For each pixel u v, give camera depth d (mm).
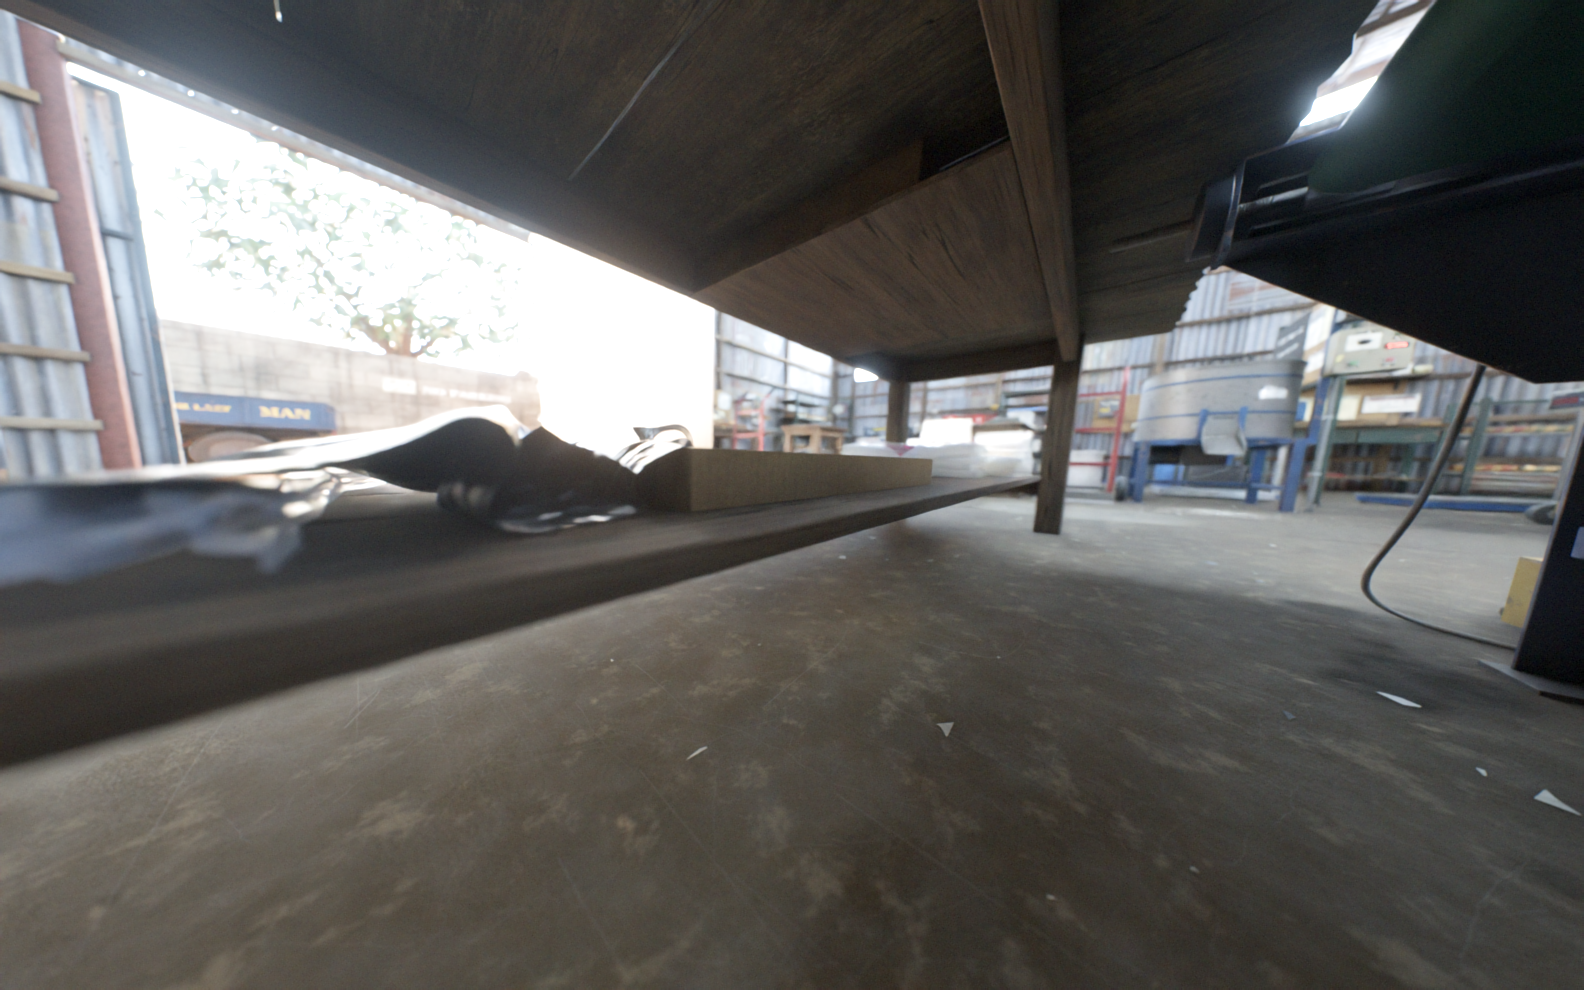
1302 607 571
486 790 234
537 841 204
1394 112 308
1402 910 179
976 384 6115
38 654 55
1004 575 709
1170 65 350
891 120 411
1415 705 335
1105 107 392
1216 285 4429
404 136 388
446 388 5261
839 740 281
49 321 1997
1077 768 259
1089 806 231
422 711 305
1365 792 244
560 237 514
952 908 176
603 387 1341
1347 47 332
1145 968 157
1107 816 224
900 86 374
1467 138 322
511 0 309
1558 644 373
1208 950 163
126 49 282
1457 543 1113
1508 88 280
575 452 237
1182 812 228
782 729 292
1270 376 1859
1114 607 557
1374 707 332
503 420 127
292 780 239
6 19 1847
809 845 204
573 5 312
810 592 598
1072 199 528
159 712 58
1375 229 414
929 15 314
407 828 209
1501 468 3246
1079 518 1496
